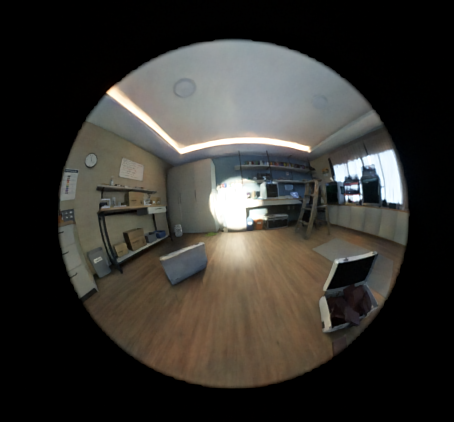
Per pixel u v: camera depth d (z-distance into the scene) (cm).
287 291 44.0
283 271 68.0
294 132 129.9
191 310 33.7
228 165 255.4
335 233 102.2
